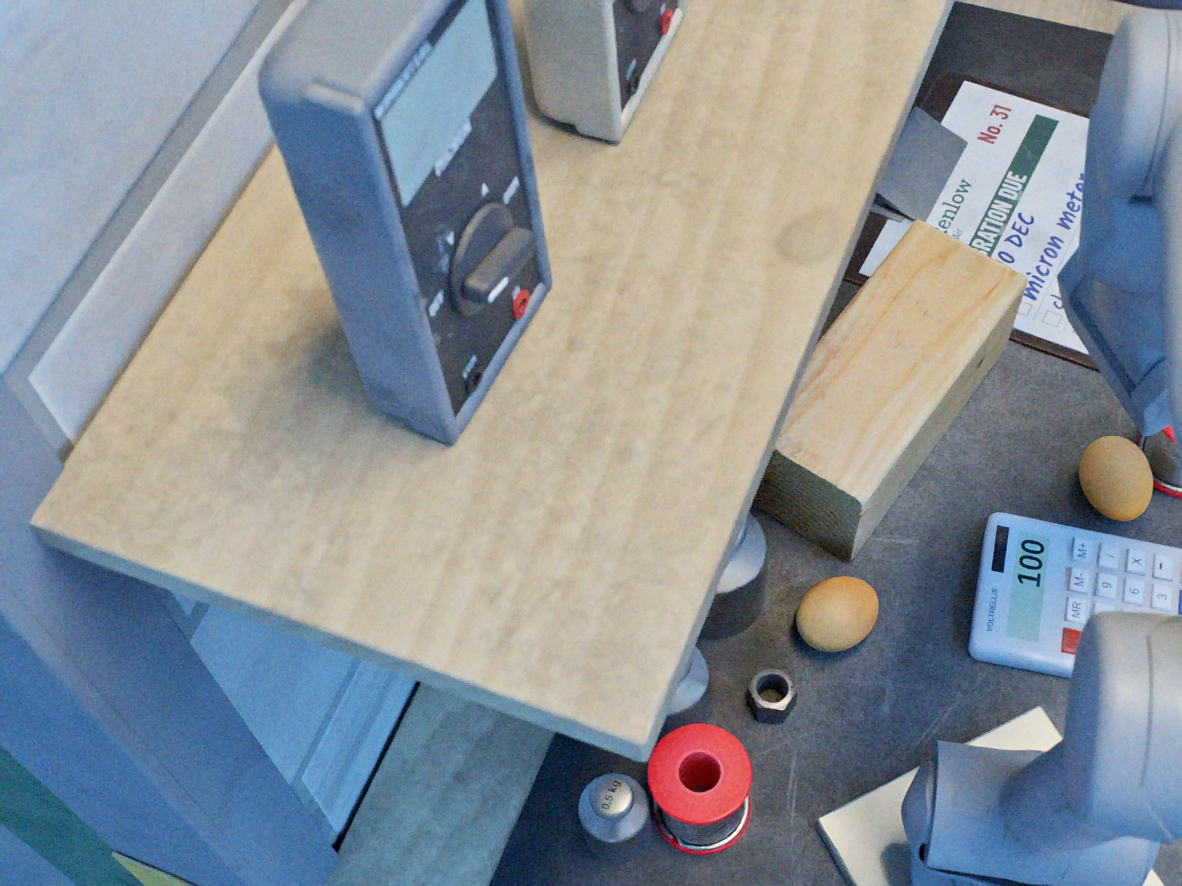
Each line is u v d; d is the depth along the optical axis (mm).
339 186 444
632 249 594
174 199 591
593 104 606
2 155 493
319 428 562
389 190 441
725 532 526
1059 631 968
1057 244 1141
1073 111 1209
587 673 503
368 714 948
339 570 531
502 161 510
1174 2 1274
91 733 659
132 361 586
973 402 1081
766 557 963
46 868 1898
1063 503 1034
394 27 424
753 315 573
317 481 550
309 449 558
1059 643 964
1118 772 450
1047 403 1076
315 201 457
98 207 548
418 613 520
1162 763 447
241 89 613
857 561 1024
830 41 643
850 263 1149
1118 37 551
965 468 1054
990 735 939
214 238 615
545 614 516
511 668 506
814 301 574
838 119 620
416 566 529
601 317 578
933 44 650
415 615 519
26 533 552
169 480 556
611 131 615
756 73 637
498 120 497
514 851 940
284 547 537
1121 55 541
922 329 1007
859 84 629
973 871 795
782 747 961
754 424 548
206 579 533
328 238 471
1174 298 495
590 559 525
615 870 929
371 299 490
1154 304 666
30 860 1905
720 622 982
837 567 1023
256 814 814
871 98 625
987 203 1167
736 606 968
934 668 980
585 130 621
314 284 598
